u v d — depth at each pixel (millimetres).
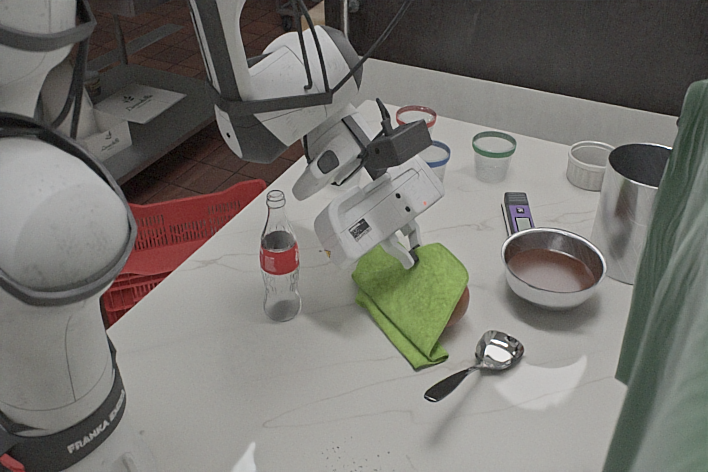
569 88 1404
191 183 2970
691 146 502
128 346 895
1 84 509
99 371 620
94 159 521
